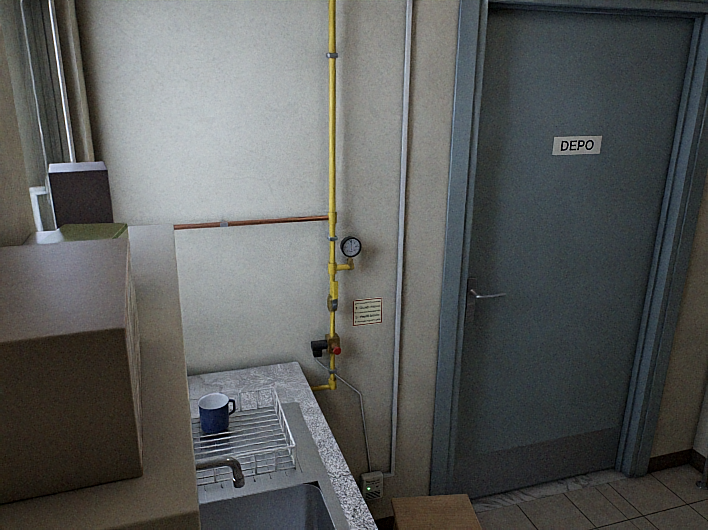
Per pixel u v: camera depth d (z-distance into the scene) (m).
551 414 2.641
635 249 2.498
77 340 0.302
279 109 1.795
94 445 0.322
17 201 0.791
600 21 2.122
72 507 0.313
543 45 2.082
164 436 0.375
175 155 1.743
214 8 1.656
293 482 1.440
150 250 0.769
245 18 1.688
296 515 1.449
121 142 1.687
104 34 1.593
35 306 0.334
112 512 0.310
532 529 2.490
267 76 1.755
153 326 0.538
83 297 0.348
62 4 1.425
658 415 2.750
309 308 2.030
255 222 1.823
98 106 1.641
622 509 2.611
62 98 1.403
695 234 2.475
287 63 1.761
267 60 1.741
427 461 2.402
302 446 1.581
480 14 1.894
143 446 0.365
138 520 0.305
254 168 1.826
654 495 2.701
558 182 2.276
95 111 1.643
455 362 2.288
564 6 2.024
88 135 1.585
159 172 1.744
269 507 1.421
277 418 1.708
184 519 0.311
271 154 1.829
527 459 2.679
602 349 2.616
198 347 1.949
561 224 2.341
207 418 1.595
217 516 1.384
